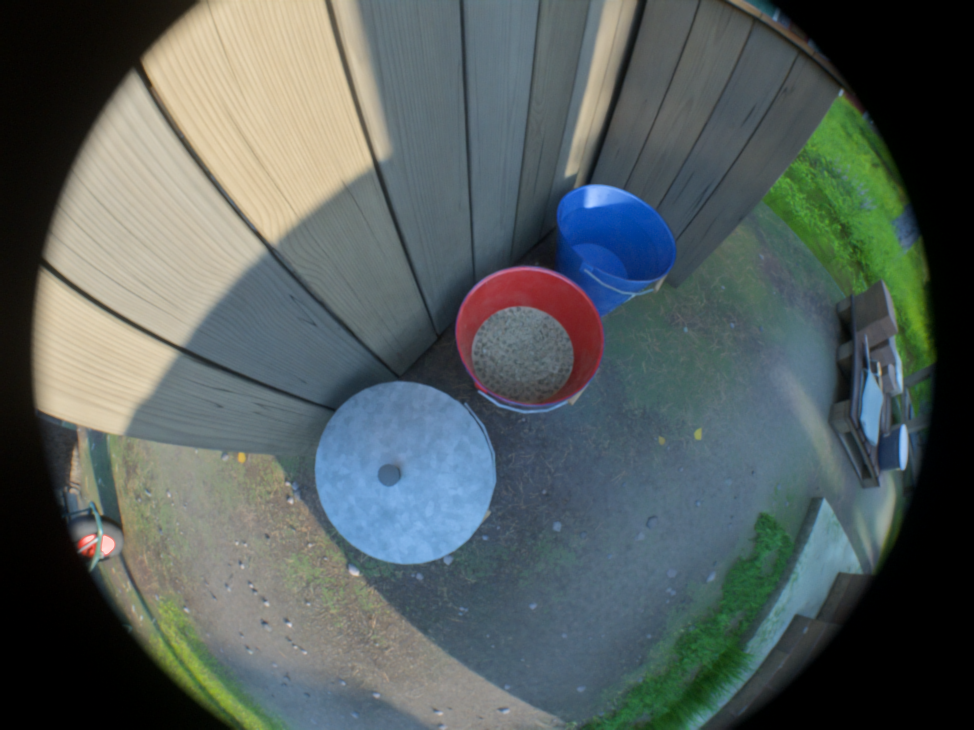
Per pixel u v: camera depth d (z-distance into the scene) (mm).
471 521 381
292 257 252
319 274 298
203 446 270
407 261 421
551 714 392
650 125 487
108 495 502
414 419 421
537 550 582
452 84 238
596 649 476
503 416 688
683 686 372
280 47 100
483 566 569
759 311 794
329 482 392
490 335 633
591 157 672
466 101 275
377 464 393
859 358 592
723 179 454
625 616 508
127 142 56
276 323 286
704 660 406
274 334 293
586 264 534
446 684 444
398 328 531
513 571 565
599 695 410
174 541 512
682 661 416
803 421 652
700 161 466
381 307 444
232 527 564
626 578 546
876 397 488
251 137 139
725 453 640
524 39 236
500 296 605
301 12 85
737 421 669
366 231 313
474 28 189
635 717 340
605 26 282
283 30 89
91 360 96
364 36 136
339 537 583
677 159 506
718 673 336
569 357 605
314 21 99
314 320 338
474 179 399
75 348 77
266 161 164
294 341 329
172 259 142
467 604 535
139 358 147
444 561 570
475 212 467
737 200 461
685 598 507
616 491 624
